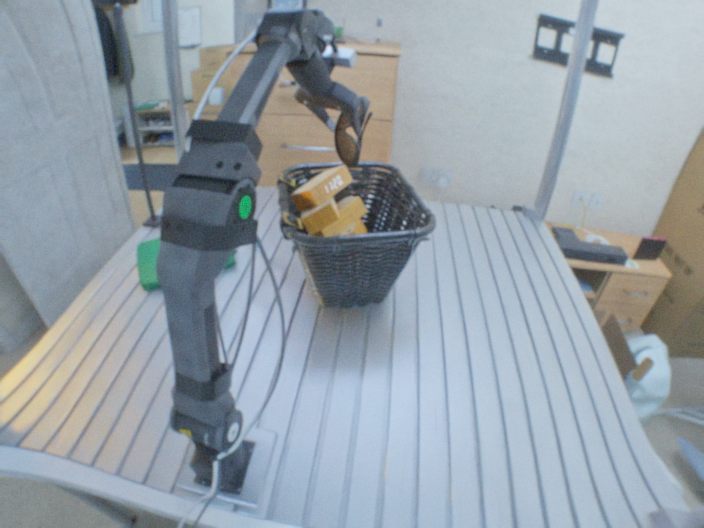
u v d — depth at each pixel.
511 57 1.400
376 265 0.735
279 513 0.460
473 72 1.467
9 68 1.124
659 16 1.179
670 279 1.563
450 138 1.659
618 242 1.665
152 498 0.449
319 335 0.762
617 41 1.256
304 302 0.840
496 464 0.534
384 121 1.238
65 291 1.560
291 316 0.802
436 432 0.589
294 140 1.312
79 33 1.391
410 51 1.451
